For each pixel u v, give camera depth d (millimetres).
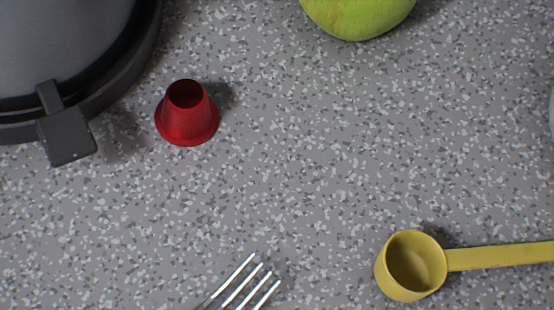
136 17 563
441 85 583
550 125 571
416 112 574
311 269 528
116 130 556
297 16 597
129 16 549
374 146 563
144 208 537
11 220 528
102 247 525
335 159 557
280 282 502
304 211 542
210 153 554
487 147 568
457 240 541
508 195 555
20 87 517
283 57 584
